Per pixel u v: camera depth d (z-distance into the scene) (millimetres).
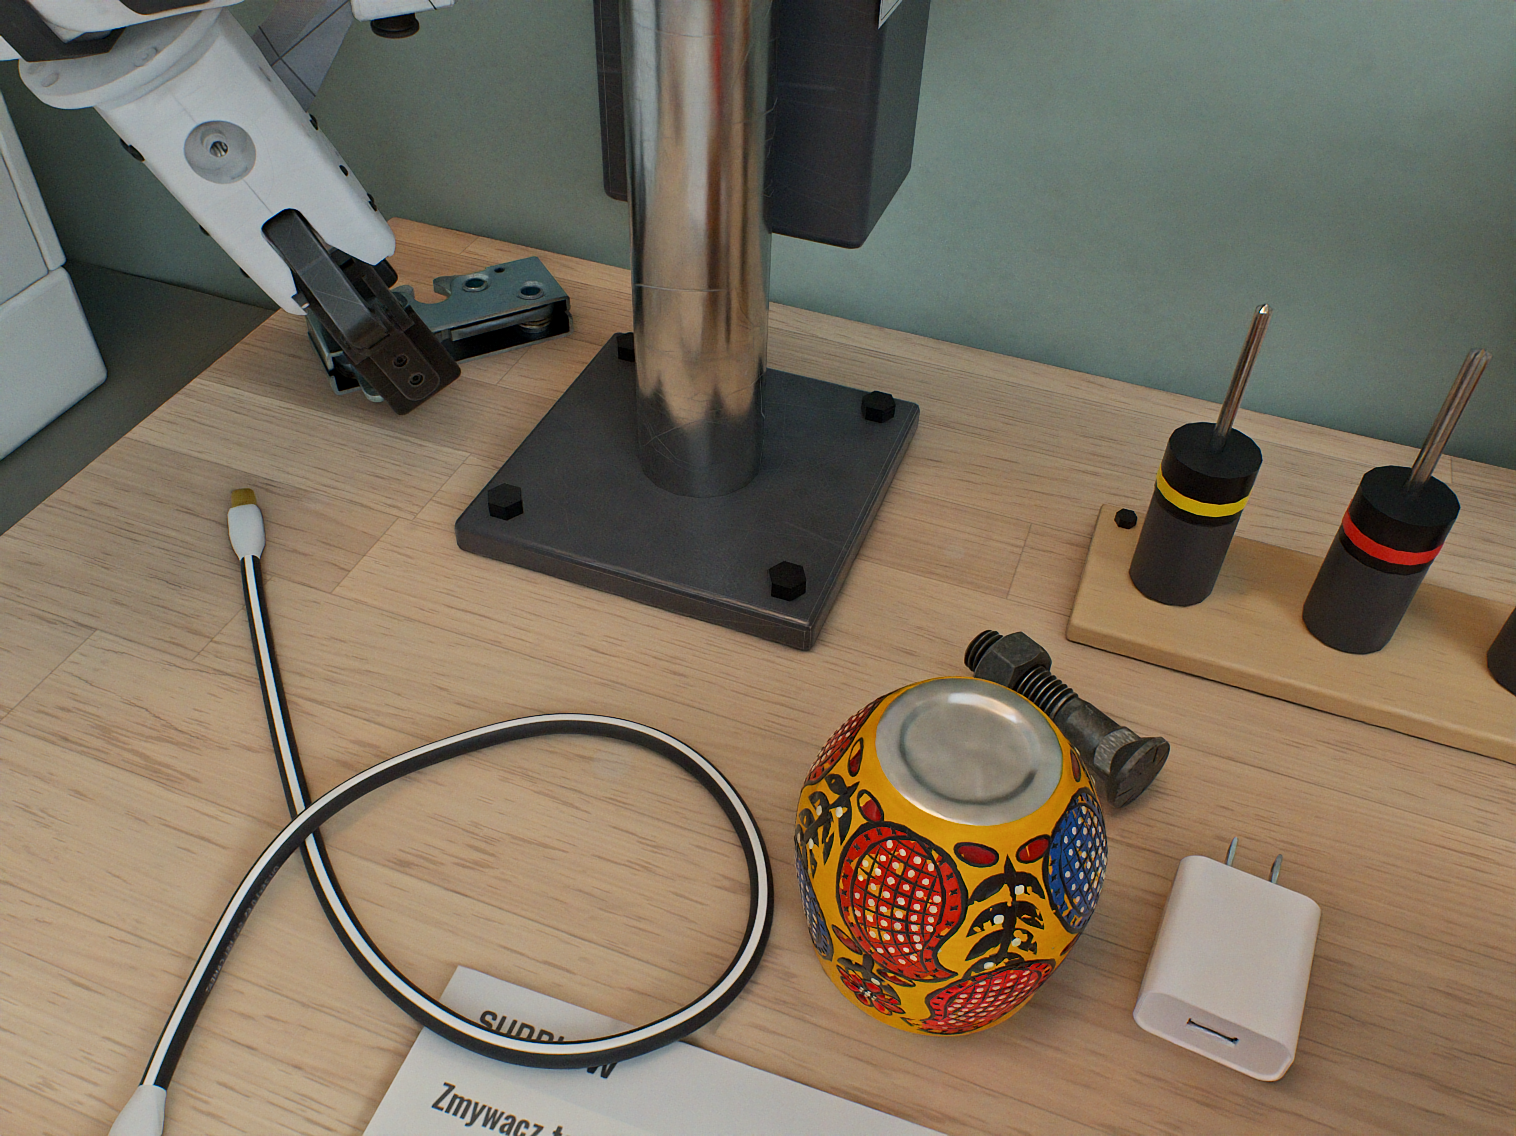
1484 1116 327
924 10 428
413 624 443
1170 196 513
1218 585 453
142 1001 340
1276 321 531
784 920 363
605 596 456
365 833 380
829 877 311
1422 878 378
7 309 603
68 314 637
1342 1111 327
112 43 378
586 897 366
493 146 615
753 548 455
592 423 506
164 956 349
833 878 310
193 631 438
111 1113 318
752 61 368
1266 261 516
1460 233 482
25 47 361
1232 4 460
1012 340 581
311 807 370
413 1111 317
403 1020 338
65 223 763
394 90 615
